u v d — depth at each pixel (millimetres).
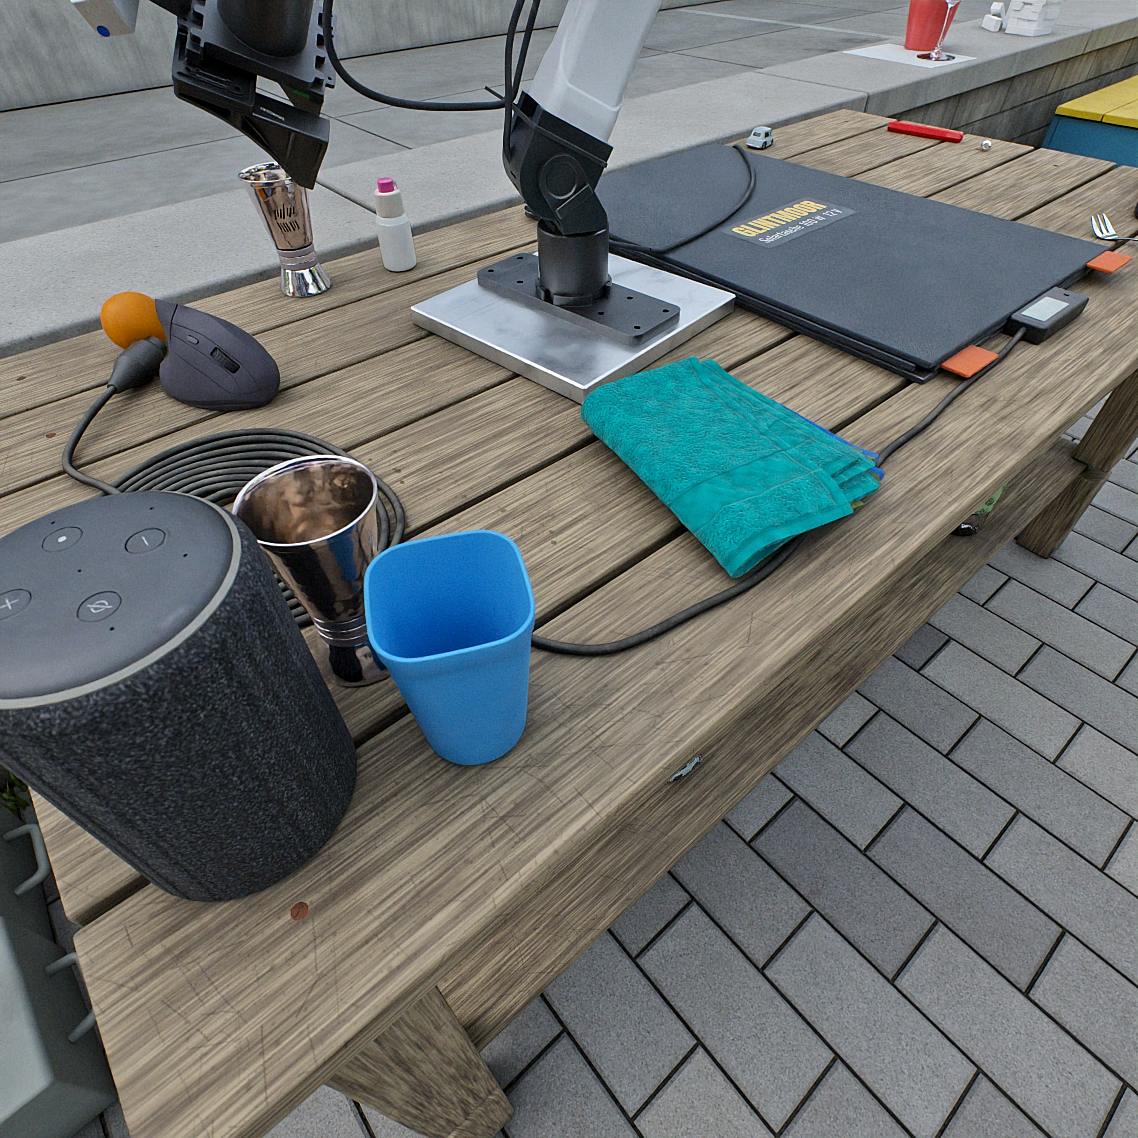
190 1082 237
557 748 326
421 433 512
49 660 184
